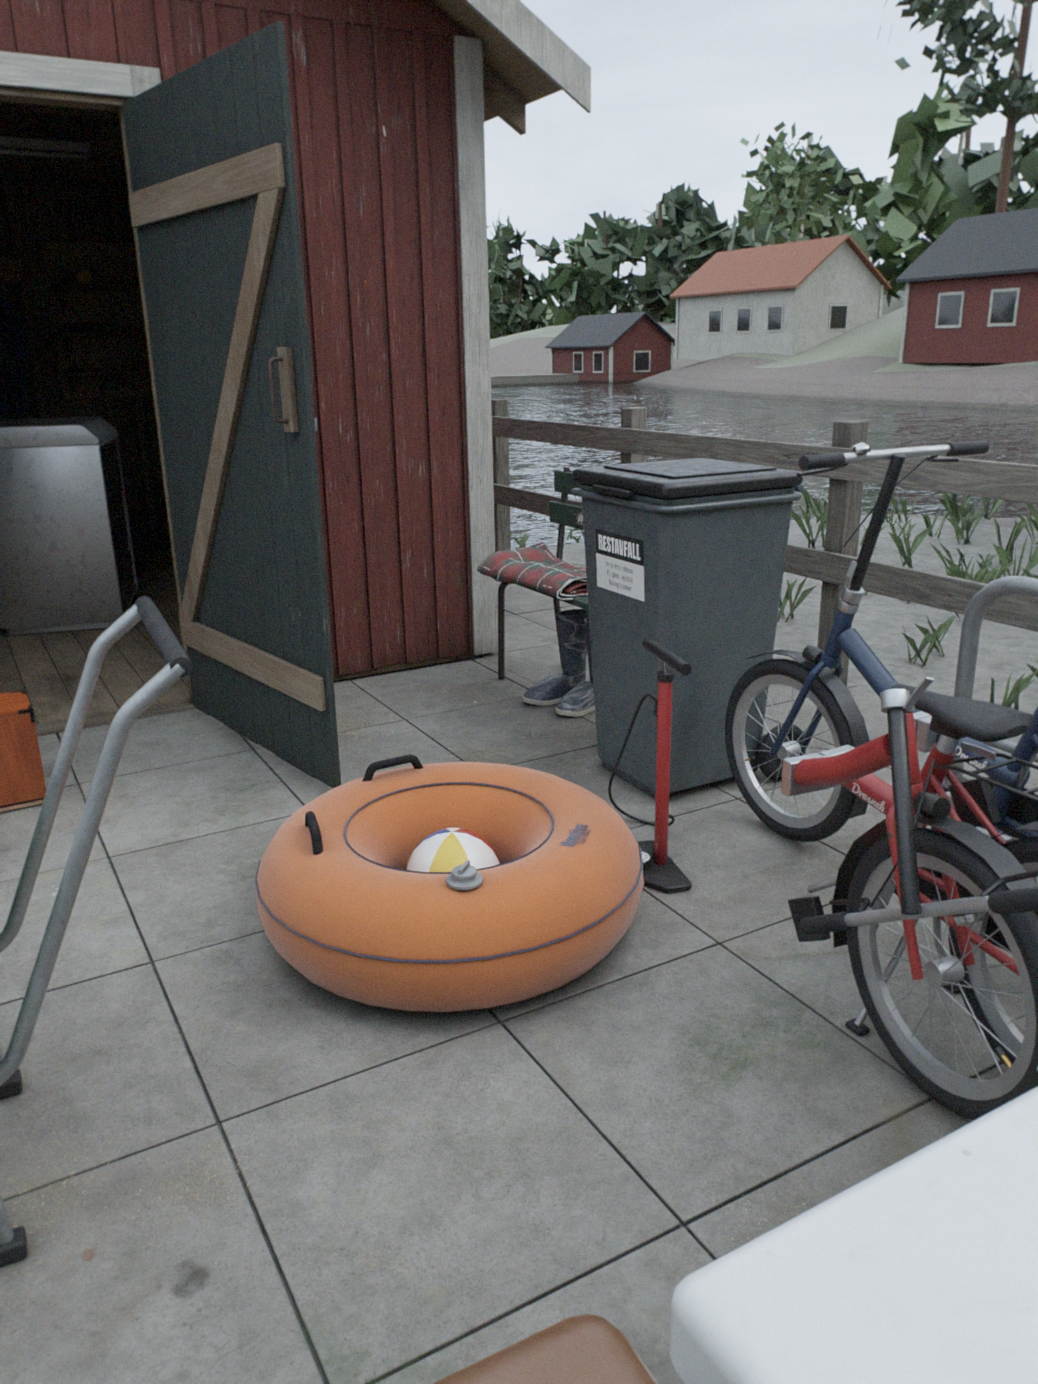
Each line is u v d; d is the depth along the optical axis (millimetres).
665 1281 1474
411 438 4097
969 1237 498
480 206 3967
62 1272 1507
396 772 2581
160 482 6993
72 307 6552
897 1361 438
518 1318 1422
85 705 1747
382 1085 1879
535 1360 355
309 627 3017
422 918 1973
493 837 2496
